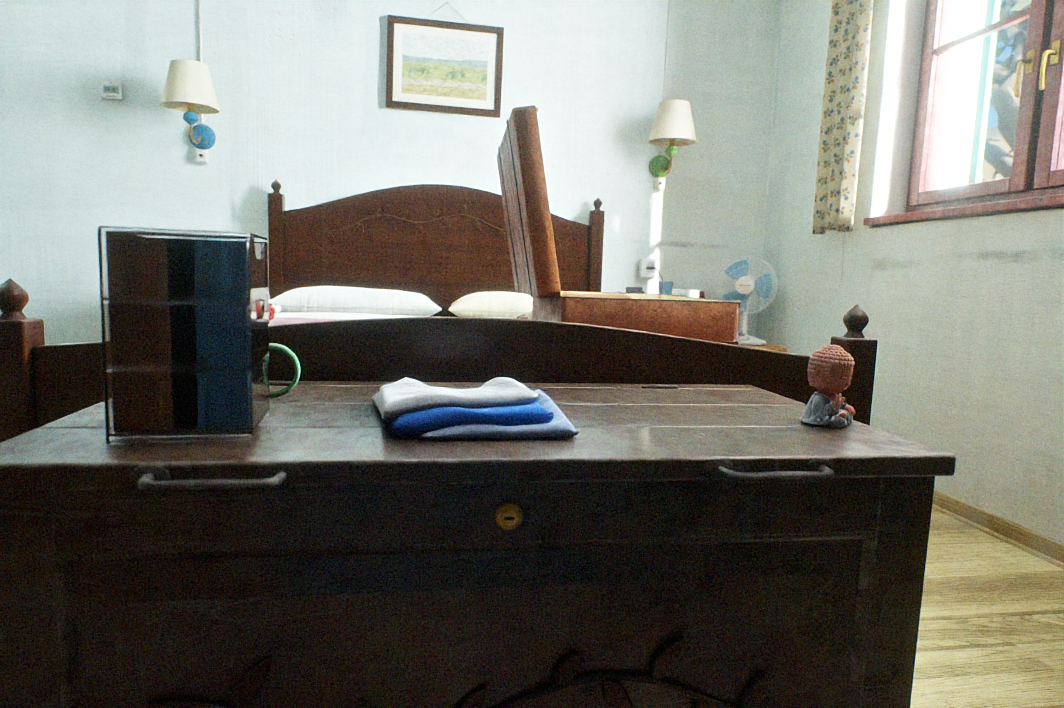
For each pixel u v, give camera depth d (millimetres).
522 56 3037
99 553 611
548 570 689
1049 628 1430
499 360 1151
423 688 680
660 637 716
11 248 2803
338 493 640
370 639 665
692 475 676
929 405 2236
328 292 2578
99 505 606
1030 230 1874
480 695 680
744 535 715
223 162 2894
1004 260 1956
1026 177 2029
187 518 620
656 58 3136
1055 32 1935
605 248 3209
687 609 717
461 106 3008
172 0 2786
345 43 2914
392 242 2989
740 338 3057
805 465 695
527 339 1154
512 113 1383
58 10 2723
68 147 2790
